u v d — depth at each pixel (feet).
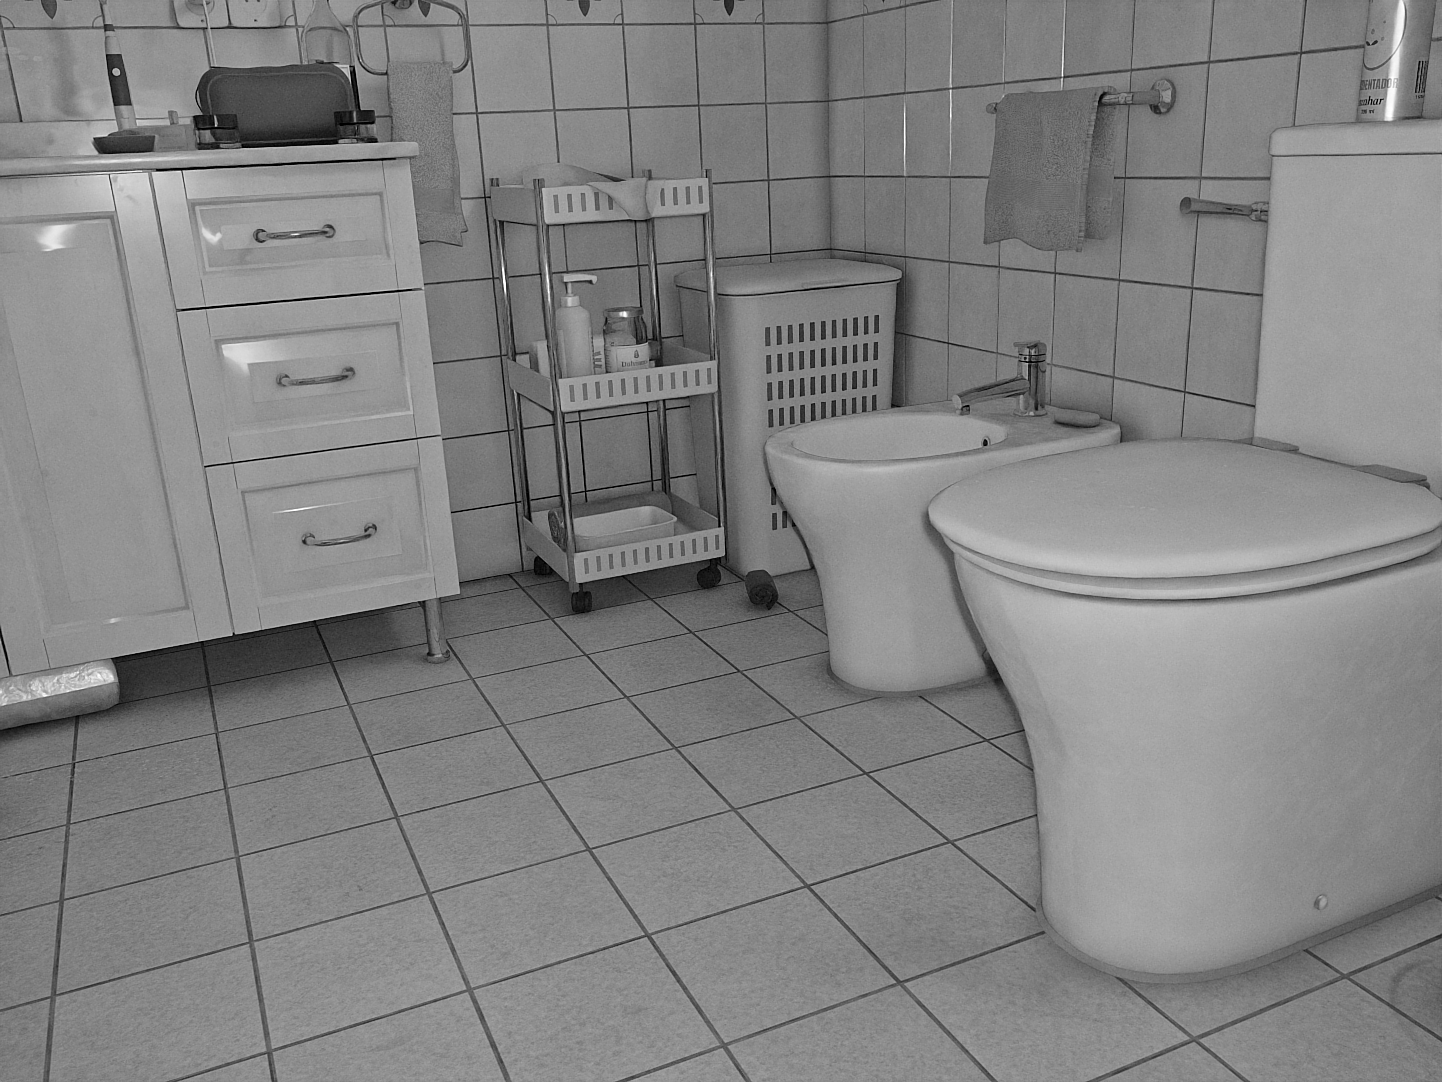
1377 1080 3.663
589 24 7.682
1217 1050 3.812
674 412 8.624
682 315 8.205
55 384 5.722
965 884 4.715
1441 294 4.034
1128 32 5.894
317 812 5.463
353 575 6.559
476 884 4.866
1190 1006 4.007
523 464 8.125
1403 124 4.043
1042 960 4.263
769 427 7.778
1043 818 4.285
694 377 7.431
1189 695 3.590
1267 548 3.387
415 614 7.782
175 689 6.829
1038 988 4.125
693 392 7.455
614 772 5.689
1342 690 3.767
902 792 5.397
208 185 5.759
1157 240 5.953
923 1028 3.966
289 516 6.322
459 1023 4.090
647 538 7.696
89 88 6.680
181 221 5.752
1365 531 3.499
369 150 5.939
